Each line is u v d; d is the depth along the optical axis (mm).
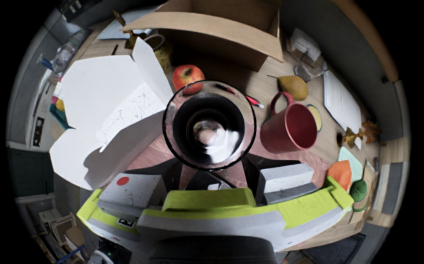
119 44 294
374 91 192
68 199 992
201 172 134
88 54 292
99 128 255
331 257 455
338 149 273
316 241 234
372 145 290
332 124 282
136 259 260
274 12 203
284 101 281
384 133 252
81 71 126
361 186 197
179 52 289
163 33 238
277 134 196
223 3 234
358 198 188
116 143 124
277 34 167
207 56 289
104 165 136
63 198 980
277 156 263
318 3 111
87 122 212
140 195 60
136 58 184
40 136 465
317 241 233
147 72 189
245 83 282
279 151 224
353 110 275
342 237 228
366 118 305
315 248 791
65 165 127
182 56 287
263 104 278
